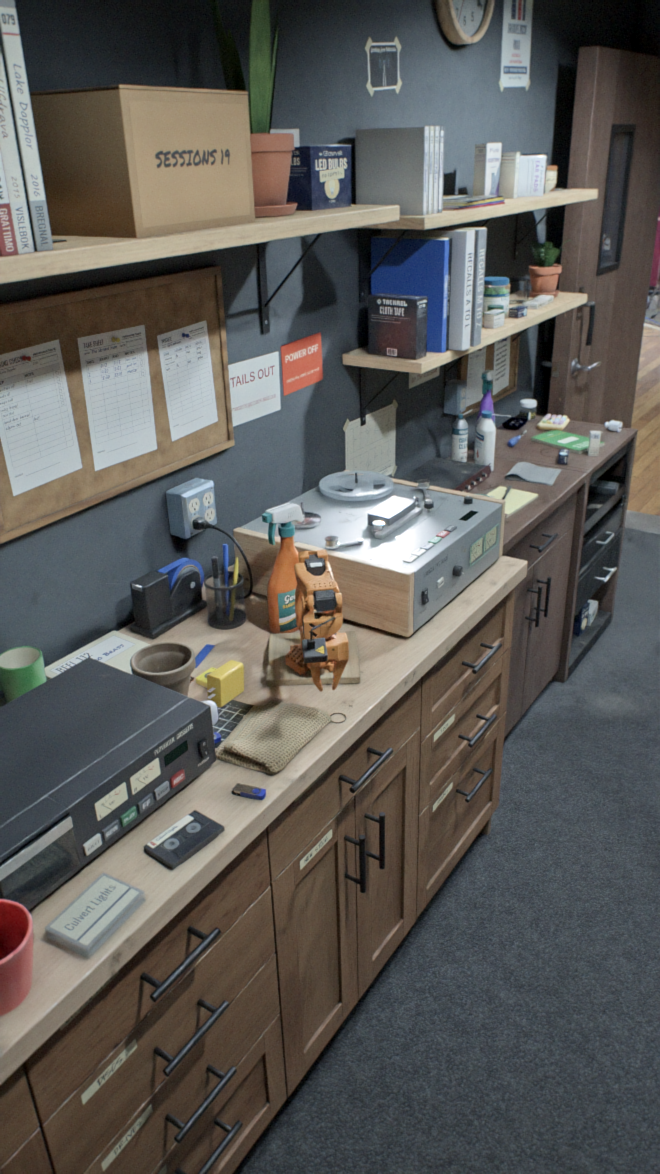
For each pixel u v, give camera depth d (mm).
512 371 3324
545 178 2806
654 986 2041
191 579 1882
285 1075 1690
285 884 1505
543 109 3051
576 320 3337
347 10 2042
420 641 1776
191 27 1668
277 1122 1779
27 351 1513
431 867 2128
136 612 1814
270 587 1768
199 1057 1397
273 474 2217
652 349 8137
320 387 2303
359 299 2355
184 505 1886
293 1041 1678
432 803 2011
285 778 1402
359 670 1657
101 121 1263
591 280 3367
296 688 1633
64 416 1611
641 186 3562
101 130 1269
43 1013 1030
